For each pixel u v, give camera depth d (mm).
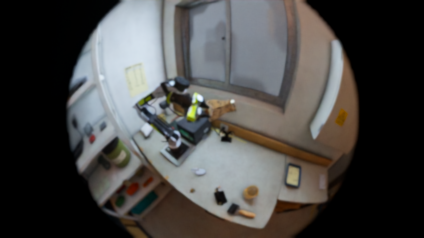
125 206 344
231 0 328
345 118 132
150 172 793
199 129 697
